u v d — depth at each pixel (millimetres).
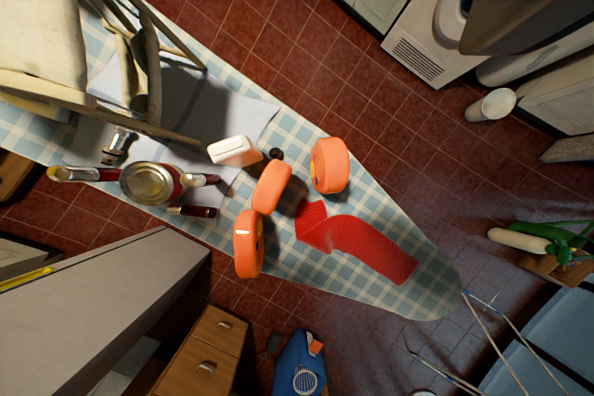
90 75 272
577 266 1270
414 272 340
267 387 1353
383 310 1338
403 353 1386
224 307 1265
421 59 1039
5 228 1126
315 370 1083
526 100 1097
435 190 1249
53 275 646
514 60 995
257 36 1070
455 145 1218
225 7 1046
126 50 228
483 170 1249
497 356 1375
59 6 127
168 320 1249
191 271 1009
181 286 1021
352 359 1370
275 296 1276
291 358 1158
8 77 127
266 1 1053
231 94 283
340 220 314
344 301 1312
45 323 548
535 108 1100
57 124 277
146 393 1063
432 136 1202
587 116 1047
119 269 759
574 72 1001
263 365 1332
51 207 1123
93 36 267
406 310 348
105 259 768
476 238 1308
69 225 1140
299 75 1107
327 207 315
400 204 1247
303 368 1203
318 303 1302
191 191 297
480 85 1180
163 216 300
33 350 505
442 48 946
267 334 1307
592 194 1304
